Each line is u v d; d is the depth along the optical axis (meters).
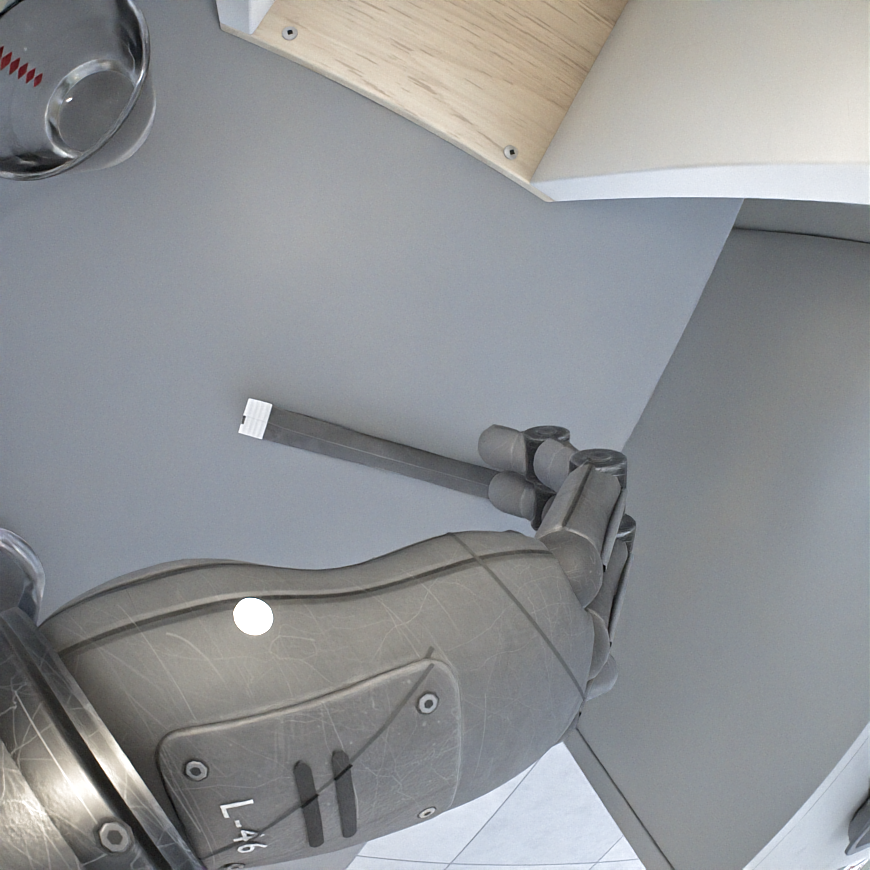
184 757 0.060
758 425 0.419
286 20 0.154
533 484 0.166
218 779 0.062
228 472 0.201
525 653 0.085
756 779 0.298
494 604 0.084
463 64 0.173
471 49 0.172
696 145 0.113
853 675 0.274
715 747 0.337
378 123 0.180
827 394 0.368
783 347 0.420
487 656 0.081
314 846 0.073
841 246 0.389
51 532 0.189
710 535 0.423
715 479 0.440
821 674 0.294
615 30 0.176
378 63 0.166
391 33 0.164
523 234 0.204
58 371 0.175
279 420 0.196
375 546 0.224
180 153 0.166
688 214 0.217
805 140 0.083
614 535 0.112
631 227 0.213
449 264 0.200
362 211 0.188
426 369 0.209
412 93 0.172
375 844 1.376
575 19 0.176
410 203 0.191
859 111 0.072
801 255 0.428
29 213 0.157
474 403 0.217
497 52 0.174
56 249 0.164
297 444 0.200
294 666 0.069
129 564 0.201
